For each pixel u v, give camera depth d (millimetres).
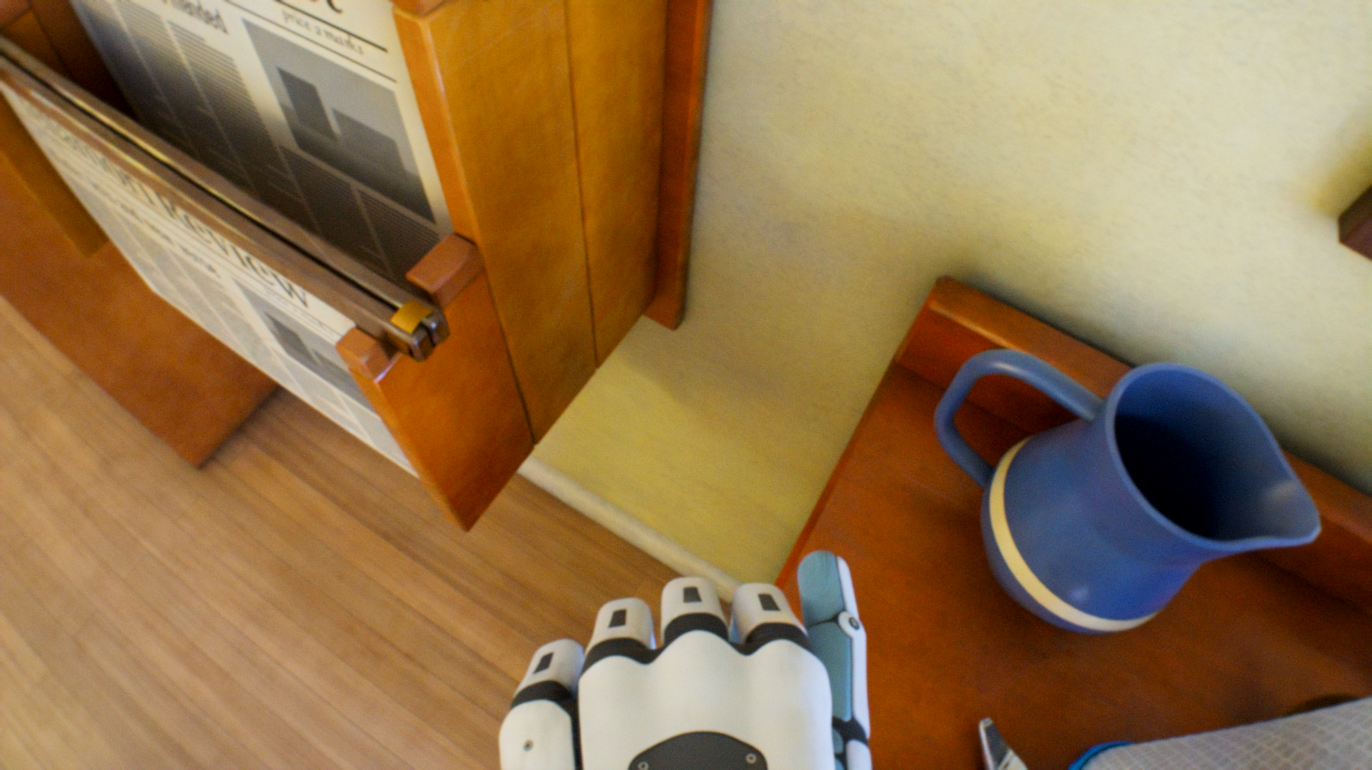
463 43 271
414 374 352
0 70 387
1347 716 209
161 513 1208
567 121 366
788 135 447
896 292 500
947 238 443
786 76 416
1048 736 364
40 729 986
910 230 453
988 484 387
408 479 1298
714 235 556
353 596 1179
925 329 437
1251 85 290
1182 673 387
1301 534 280
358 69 339
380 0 292
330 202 477
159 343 1064
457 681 1129
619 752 152
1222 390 316
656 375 783
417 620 1172
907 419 458
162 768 997
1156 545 289
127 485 1225
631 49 388
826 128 428
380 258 503
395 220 444
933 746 357
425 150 363
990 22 333
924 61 366
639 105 429
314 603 1165
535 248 400
